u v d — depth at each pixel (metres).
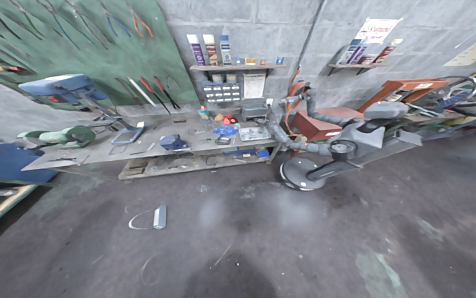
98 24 0.617
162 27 0.664
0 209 1.106
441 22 0.886
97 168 1.666
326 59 1.002
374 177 1.551
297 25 0.771
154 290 0.848
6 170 1.222
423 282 0.875
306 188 1.216
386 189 1.425
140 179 1.532
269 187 1.446
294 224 1.153
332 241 1.055
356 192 1.397
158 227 1.075
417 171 1.622
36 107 0.985
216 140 1.023
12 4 0.527
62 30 0.594
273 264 0.946
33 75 0.766
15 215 1.215
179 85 0.977
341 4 0.713
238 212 1.235
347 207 1.271
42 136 0.832
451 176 1.562
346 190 1.416
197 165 1.522
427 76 1.368
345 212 1.234
